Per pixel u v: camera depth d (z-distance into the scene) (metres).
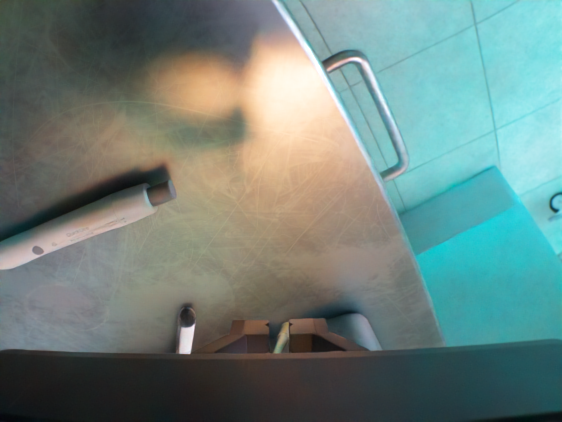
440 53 0.924
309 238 0.244
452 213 1.274
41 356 0.123
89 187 0.205
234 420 0.087
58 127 0.175
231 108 0.174
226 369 0.108
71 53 0.147
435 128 1.127
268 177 0.206
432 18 0.846
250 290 0.284
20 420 0.093
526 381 0.082
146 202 0.195
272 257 0.257
